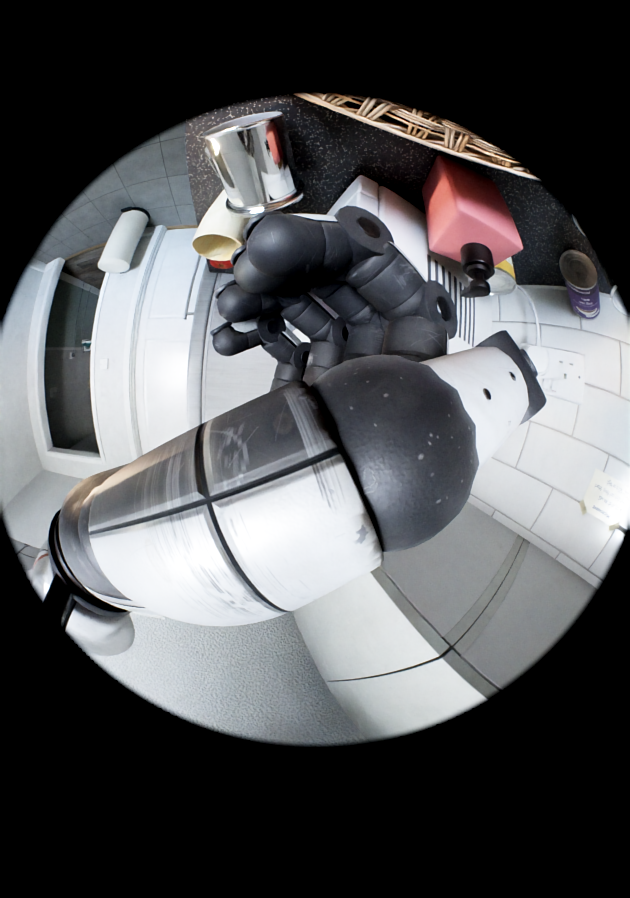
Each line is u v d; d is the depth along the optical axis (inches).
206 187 4.20
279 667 12.77
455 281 7.26
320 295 2.78
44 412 22.51
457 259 4.93
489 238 2.76
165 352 43.89
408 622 4.47
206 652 11.90
